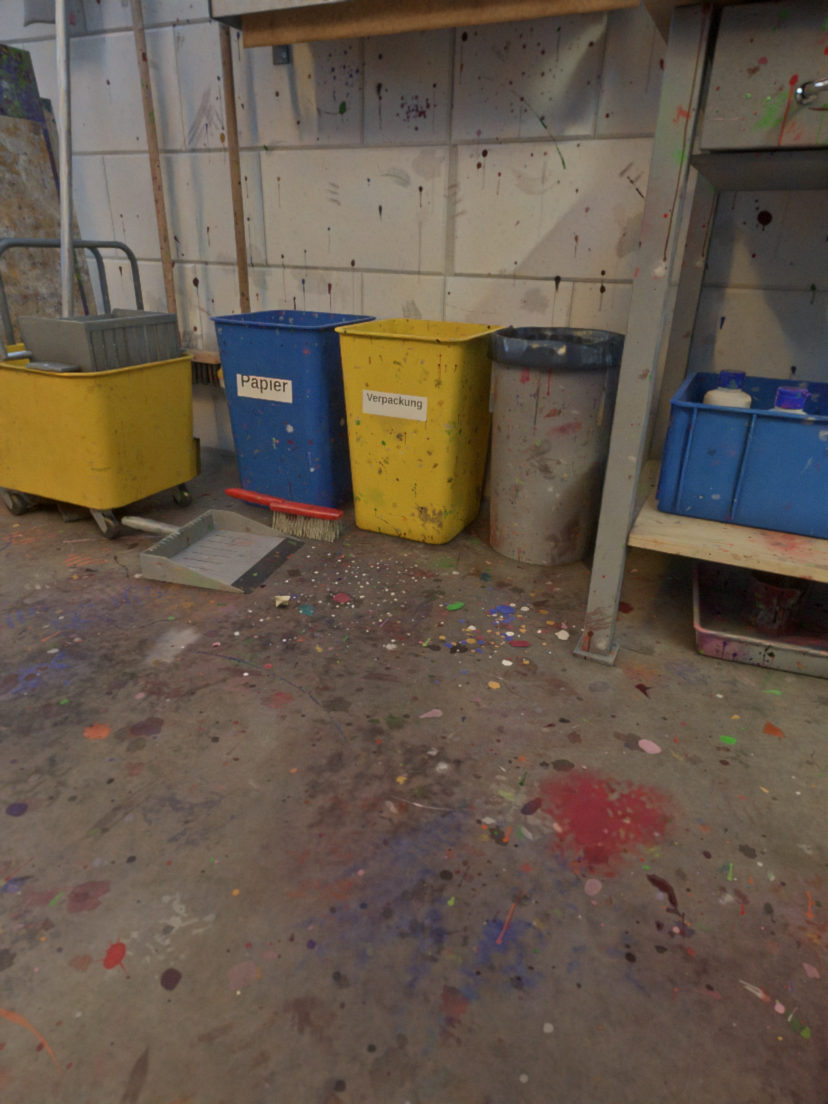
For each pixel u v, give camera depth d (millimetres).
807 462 946
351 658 1046
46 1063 533
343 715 921
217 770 821
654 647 1095
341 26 1262
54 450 1359
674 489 1034
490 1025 563
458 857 714
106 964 603
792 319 1281
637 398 899
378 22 1232
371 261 1595
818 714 949
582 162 1339
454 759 848
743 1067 541
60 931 631
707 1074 536
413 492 1411
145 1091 517
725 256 1291
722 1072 537
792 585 1171
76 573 1287
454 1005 577
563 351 1174
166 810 763
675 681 1011
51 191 1774
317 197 1598
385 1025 561
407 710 933
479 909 659
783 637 1126
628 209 1333
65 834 731
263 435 1523
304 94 1528
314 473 1513
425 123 1438
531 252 1436
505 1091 521
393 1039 552
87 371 1281
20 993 580
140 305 1826
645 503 1096
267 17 1314
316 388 1430
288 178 1612
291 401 1448
